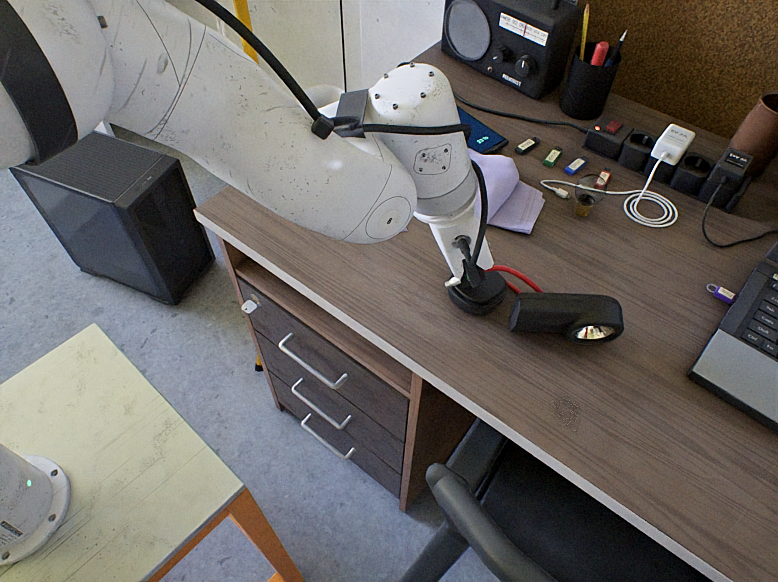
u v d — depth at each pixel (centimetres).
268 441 140.6
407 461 103.1
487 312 72.7
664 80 108.8
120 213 133.7
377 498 132.4
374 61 139.6
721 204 85.4
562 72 103.0
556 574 83.7
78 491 65.7
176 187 151.1
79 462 67.8
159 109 33.7
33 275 172.2
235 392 148.8
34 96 23.9
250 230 82.3
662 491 59.8
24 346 156.7
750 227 84.0
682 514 58.3
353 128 44.0
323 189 38.7
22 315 163.0
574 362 69.3
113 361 76.4
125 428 70.6
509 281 77.1
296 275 77.3
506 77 104.2
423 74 45.9
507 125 98.5
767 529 57.5
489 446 71.7
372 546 125.9
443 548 91.2
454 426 120.8
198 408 145.8
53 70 24.2
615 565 84.6
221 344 157.8
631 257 80.0
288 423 143.6
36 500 61.0
